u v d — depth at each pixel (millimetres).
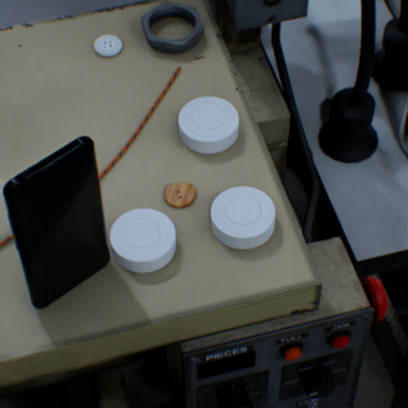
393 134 1097
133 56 964
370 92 1132
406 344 1485
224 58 962
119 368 1667
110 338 796
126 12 998
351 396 1016
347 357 948
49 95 936
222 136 885
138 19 992
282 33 1186
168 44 955
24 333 794
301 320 890
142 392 1842
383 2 1213
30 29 985
